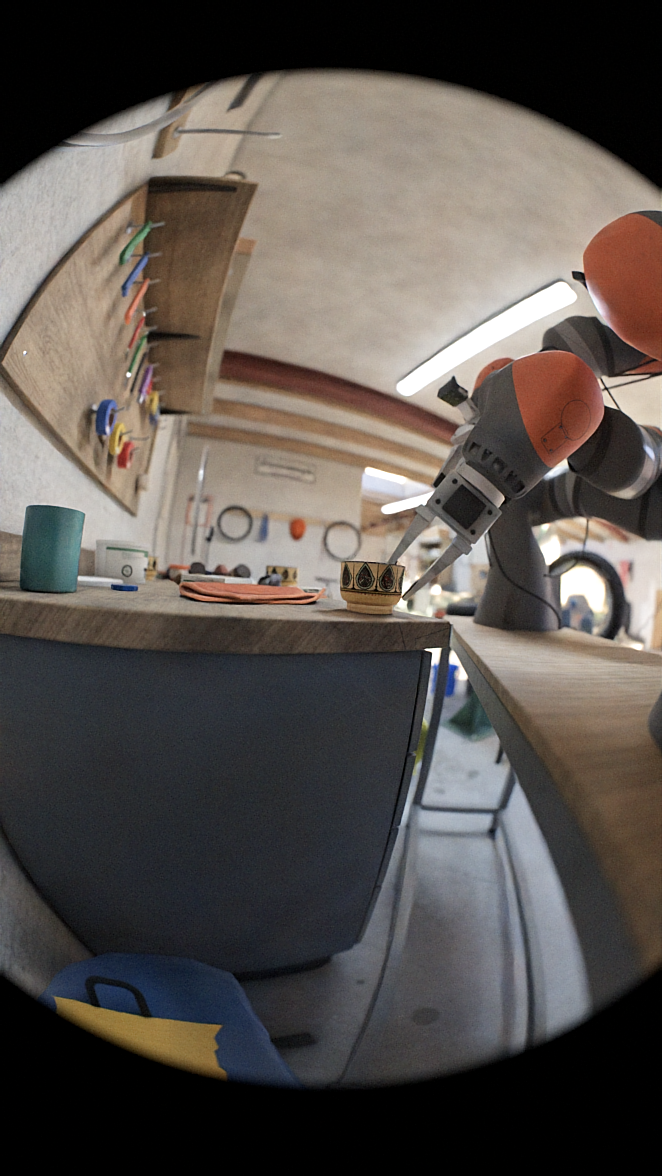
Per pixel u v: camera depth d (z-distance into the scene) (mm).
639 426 282
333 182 554
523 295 1024
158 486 1936
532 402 262
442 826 971
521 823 899
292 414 2887
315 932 342
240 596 383
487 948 347
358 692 351
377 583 401
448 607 2006
